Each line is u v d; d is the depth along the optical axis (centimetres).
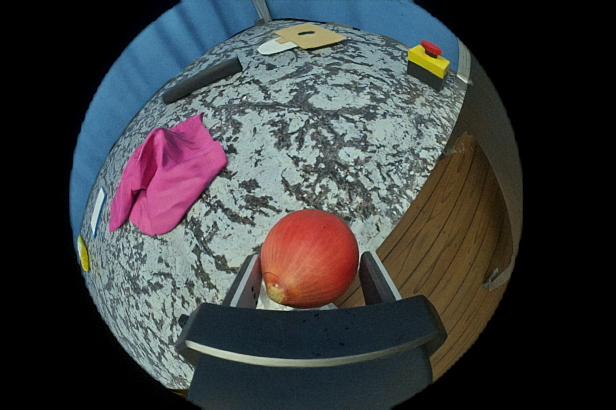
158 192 20.8
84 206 37.7
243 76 33.1
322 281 10.8
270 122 25.8
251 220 20.8
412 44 28.2
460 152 95.1
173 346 16.2
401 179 19.1
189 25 35.0
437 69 19.1
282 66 31.6
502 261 58.9
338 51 31.0
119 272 22.4
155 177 20.4
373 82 25.5
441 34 17.6
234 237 20.5
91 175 37.6
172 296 19.1
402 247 85.6
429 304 5.9
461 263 72.8
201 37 43.2
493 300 50.1
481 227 75.2
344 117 23.6
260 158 23.7
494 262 62.8
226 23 44.7
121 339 16.2
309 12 39.7
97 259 25.7
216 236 21.0
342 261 11.4
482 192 81.8
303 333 5.6
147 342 16.5
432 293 72.4
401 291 77.6
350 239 12.6
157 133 22.3
